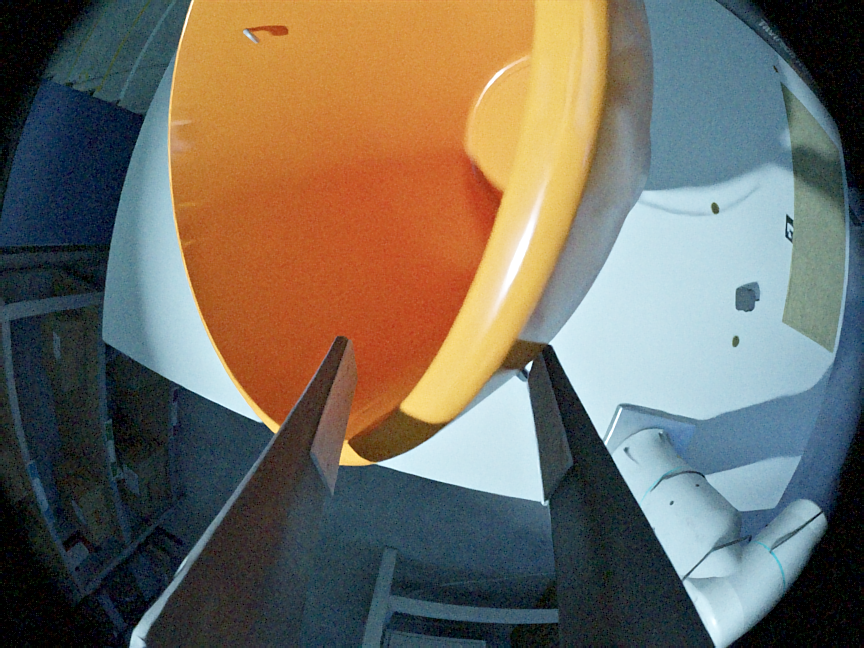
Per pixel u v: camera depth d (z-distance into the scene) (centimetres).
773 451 53.8
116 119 70.1
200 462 143.5
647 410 54.8
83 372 80.7
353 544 142.7
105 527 86.2
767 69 41.3
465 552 139.6
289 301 21.0
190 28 13.4
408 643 92.0
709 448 54.8
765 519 129.7
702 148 47.9
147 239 57.0
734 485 55.5
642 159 5.0
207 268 19.9
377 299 22.5
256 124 21.4
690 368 53.3
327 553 144.8
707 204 49.4
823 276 46.9
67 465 81.9
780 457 53.8
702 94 46.1
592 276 6.0
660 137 48.7
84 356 80.5
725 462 55.0
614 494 5.2
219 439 140.5
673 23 43.8
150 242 57.0
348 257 24.8
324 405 7.3
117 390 129.8
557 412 7.1
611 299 53.0
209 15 13.4
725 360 52.5
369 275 24.3
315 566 146.8
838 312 47.1
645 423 53.3
